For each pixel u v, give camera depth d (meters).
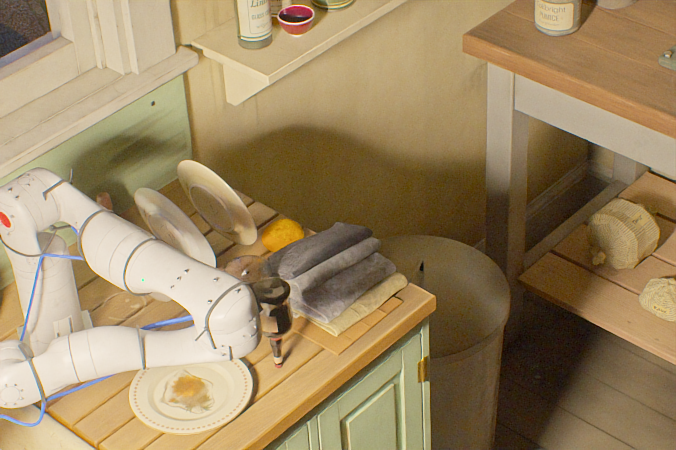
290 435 2.461
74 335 2.129
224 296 2.106
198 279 2.139
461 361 3.111
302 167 3.226
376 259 2.630
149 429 2.384
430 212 3.690
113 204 2.804
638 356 3.780
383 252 3.309
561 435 3.581
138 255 2.195
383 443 2.709
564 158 4.102
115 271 2.213
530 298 3.974
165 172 2.878
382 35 3.256
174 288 2.142
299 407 2.414
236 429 2.375
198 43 2.800
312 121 3.189
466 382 3.162
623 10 3.347
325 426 2.532
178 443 2.357
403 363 2.646
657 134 3.121
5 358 2.109
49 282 2.408
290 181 3.214
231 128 2.999
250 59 2.747
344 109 3.258
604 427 3.595
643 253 3.684
